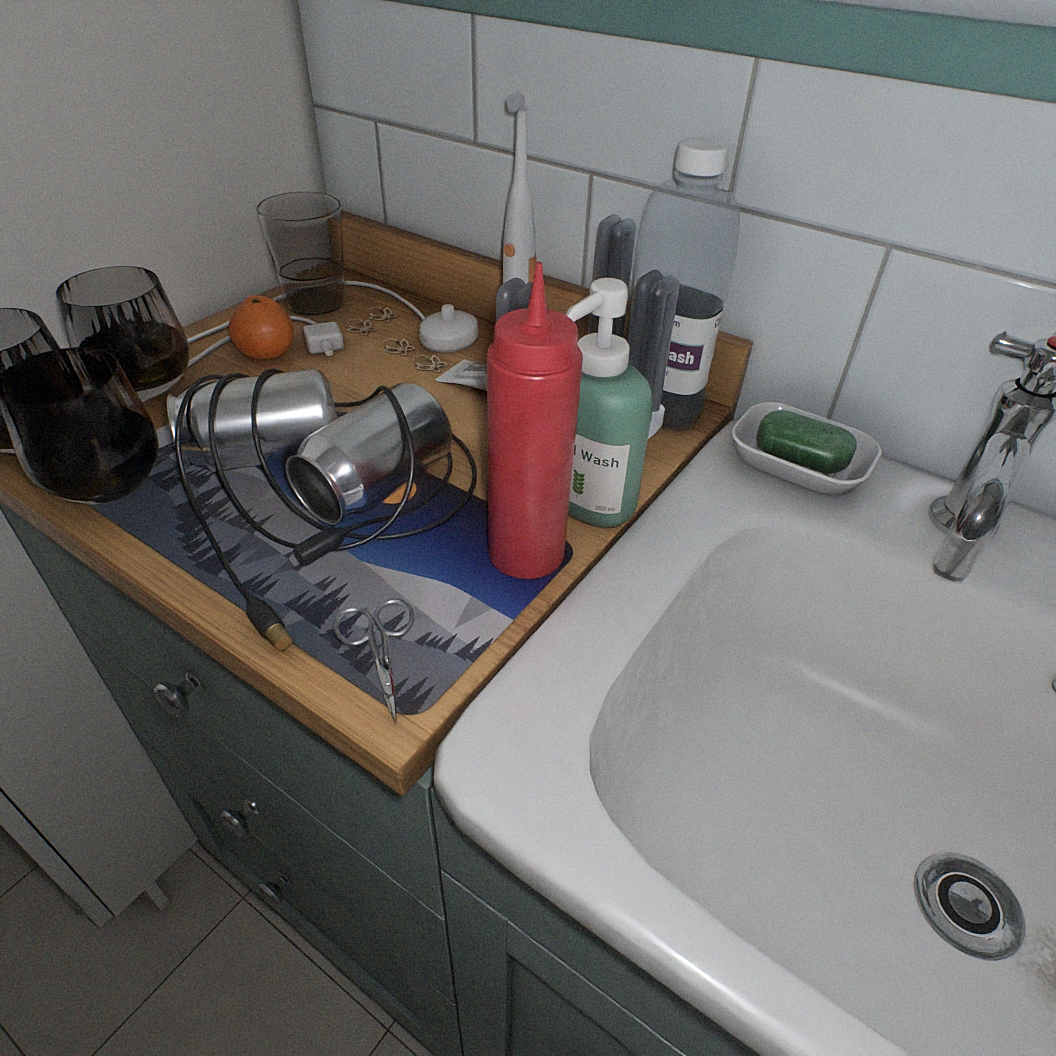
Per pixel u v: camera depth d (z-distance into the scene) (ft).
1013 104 1.478
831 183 1.744
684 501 1.856
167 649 1.942
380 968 2.819
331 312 2.548
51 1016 3.363
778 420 1.923
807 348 1.995
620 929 1.125
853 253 1.799
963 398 1.835
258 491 1.833
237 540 1.704
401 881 1.859
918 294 1.766
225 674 1.757
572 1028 1.791
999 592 1.658
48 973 3.489
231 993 3.449
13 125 1.878
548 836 1.217
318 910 2.907
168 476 1.867
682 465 1.985
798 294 1.930
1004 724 1.780
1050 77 1.416
